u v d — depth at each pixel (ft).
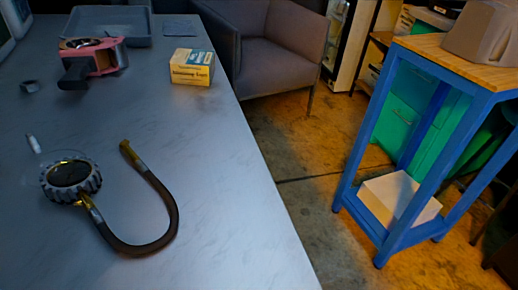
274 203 1.436
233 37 5.209
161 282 1.098
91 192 1.377
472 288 4.345
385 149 6.658
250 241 1.263
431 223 4.589
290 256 1.224
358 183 5.850
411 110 5.501
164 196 1.374
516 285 4.095
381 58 8.289
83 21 3.122
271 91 6.442
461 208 4.321
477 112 2.673
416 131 4.755
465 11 2.813
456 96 4.603
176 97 2.117
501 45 2.808
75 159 1.414
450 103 4.716
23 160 1.518
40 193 1.366
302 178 5.858
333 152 6.542
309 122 7.388
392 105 5.956
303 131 7.067
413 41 3.240
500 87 2.495
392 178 4.818
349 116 7.765
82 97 2.016
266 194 1.476
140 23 3.219
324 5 8.238
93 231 1.238
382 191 4.570
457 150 2.931
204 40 3.015
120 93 2.096
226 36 5.397
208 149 1.705
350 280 4.282
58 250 1.161
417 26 5.139
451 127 5.060
